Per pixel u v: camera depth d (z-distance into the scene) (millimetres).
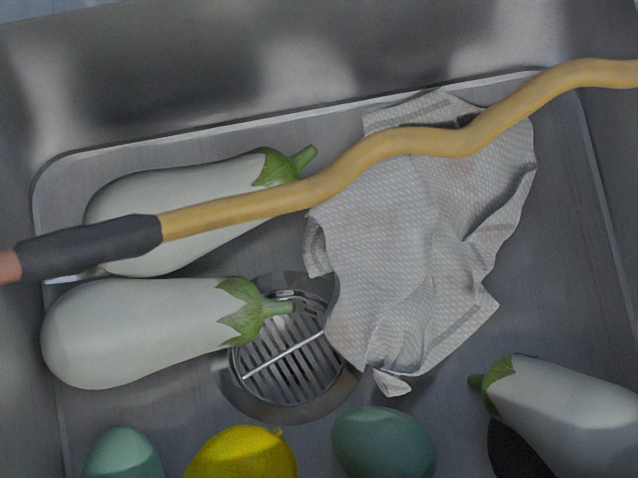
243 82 1092
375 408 1039
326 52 1070
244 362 1148
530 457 1060
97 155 1153
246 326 1063
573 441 950
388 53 1090
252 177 1076
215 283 1070
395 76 1130
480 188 1115
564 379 993
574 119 1146
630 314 1095
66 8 948
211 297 1060
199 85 1084
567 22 1076
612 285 1103
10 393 948
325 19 1022
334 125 1153
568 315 1097
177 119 1132
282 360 1146
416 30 1063
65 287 1121
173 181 1064
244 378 1104
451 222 1103
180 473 1073
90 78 1041
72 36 980
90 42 992
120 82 1056
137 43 1006
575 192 1127
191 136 1154
